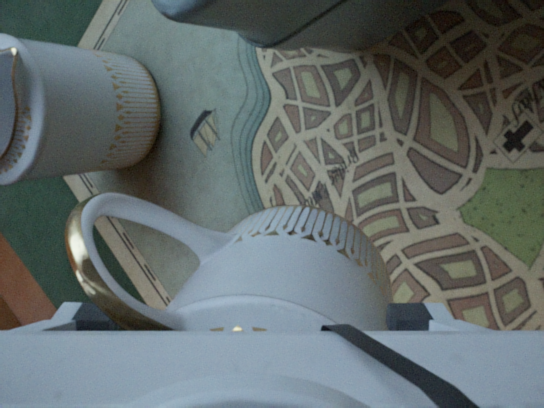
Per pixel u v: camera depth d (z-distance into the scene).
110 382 0.145
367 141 0.398
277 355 0.157
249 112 0.440
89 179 0.521
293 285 0.211
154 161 0.485
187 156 0.469
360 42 0.376
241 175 0.447
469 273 0.372
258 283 0.210
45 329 0.195
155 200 0.488
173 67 0.470
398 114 0.387
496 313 0.366
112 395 0.140
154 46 0.478
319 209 0.276
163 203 0.484
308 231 0.252
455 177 0.372
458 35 0.366
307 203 0.422
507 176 0.358
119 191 0.506
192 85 0.463
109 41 0.500
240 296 0.200
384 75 0.390
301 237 0.246
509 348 0.161
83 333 0.169
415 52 0.379
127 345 0.161
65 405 0.136
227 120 0.450
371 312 0.225
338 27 0.345
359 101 0.399
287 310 0.197
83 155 0.440
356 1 0.318
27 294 0.574
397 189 0.391
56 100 0.412
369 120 0.397
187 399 0.108
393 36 0.385
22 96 0.401
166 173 0.480
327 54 0.408
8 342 0.162
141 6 0.482
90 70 0.437
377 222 0.399
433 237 0.381
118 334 0.168
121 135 0.454
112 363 0.153
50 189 0.546
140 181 0.494
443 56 0.371
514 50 0.351
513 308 0.361
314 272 0.223
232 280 0.214
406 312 0.211
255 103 0.437
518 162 0.354
